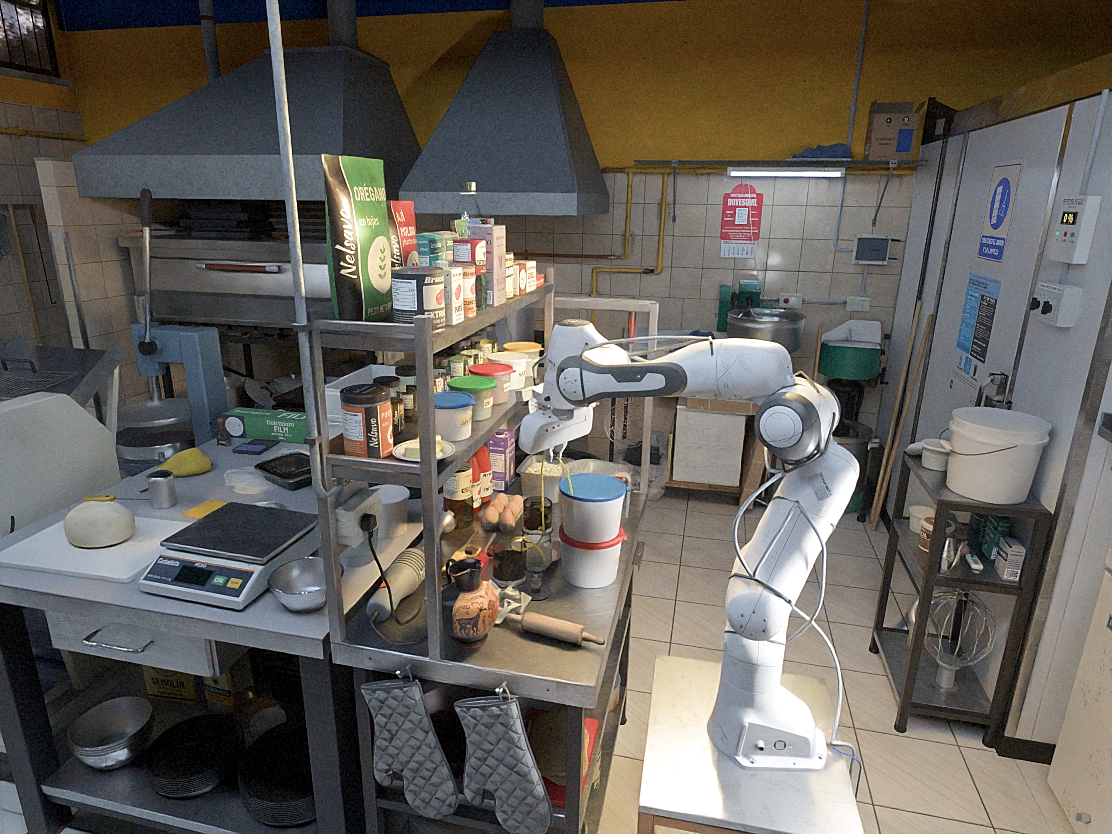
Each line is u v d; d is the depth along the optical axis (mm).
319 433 1346
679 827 1206
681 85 4214
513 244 4731
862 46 3915
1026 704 2321
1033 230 2459
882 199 4023
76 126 5206
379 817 1664
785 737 1290
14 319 4864
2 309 4777
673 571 3550
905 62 3912
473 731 1409
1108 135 2030
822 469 1133
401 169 4344
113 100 5136
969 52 3829
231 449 2596
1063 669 2258
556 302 2159
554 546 1895
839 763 1303
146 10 4879
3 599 1699
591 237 4594
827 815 1192
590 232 4586
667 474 4224
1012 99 2742
